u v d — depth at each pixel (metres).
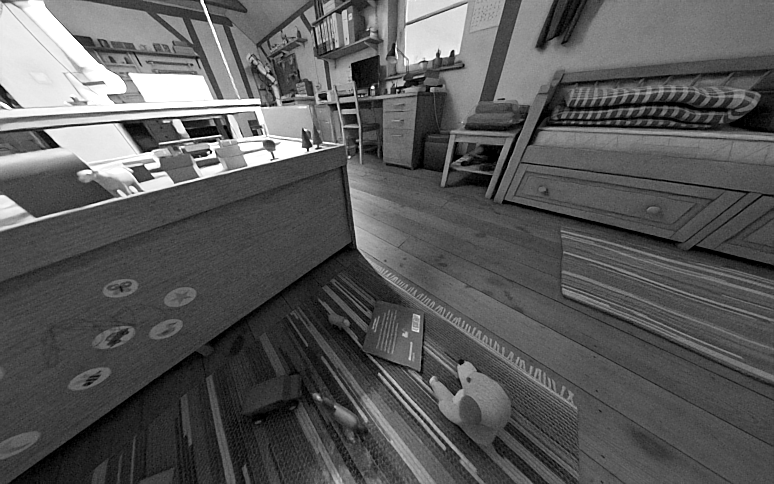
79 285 0.316
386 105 1.808
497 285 0.712
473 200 1.325
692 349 0.492
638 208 0.852
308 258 0.722
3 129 0.587
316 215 0.674
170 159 0.387
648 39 1.088
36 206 0.282
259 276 0.587
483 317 0.610
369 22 2.182
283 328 0.609
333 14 2.140
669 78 1.078
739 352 0.477
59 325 0.314
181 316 0.458
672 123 0.742
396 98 1.703
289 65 3.522
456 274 0.768
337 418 0.379
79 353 0.344
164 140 3.248
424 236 0.998
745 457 0.343
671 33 1.032
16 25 1.388
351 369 0.504
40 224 0.258
